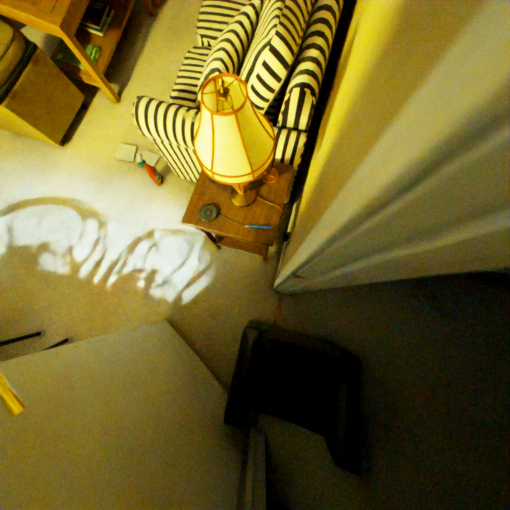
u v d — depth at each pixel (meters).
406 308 1.365
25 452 0.498
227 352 1.324
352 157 0.269
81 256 1.529
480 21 0.096
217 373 1.295
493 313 1.352
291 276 0.598
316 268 0.372
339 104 0.564
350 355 0.974
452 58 0.104
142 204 1.630
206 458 0.803
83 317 1.416
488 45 0.086
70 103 1.748
